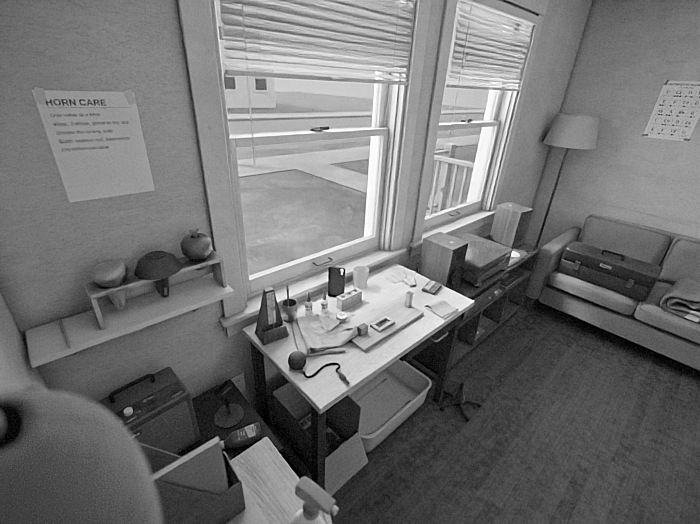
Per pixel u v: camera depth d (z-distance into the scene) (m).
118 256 1.081
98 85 0.902
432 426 1.932
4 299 0.927
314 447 1.302
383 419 1.952
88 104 0.902
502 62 2.158
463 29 1.790
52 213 0.932
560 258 2.872
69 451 0.178
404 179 1.900
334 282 1.682
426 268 2.050
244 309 1.471
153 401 1.107
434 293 1.770
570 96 3.041
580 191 3.186
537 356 2.487
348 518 1.503
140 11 0.906
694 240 2.475
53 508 0.159
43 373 1.056
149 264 1.034
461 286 2.101
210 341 1.433
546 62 2.594
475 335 2.379
